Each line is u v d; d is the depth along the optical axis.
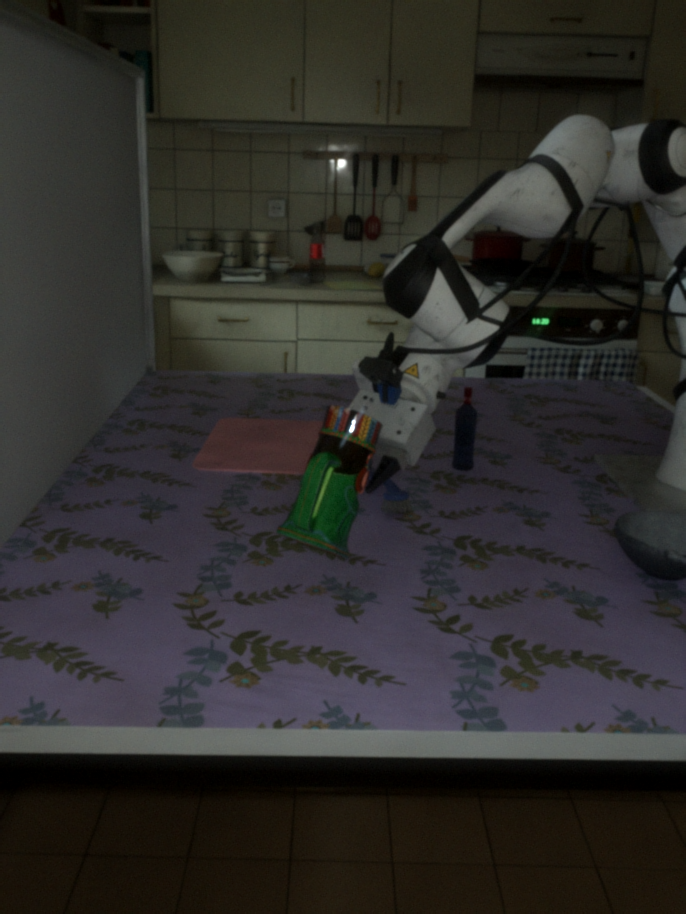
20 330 1.357
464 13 3.078
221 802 1.932
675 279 1.505
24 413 1.383
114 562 1.255
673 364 3.198
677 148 1.250
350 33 3.098
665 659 1.047
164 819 1.877
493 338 1.150
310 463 1.081
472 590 1.204
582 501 1.540
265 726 0.901
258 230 3.620
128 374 2.152
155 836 1.830
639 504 1.508
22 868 1.738
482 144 3.516
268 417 1.991
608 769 0.932
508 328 1.151
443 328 1.163
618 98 3.450
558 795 1.984
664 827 1.897
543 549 1.341
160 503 1.475
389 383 1.157
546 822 1.902
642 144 1.263
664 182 1.269
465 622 1.119
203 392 2.188
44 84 1.450
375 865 1.771
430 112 3.178
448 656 1.040
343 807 1.928
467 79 3.144
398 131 3.294
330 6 3.072
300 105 3.171
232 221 3.609
